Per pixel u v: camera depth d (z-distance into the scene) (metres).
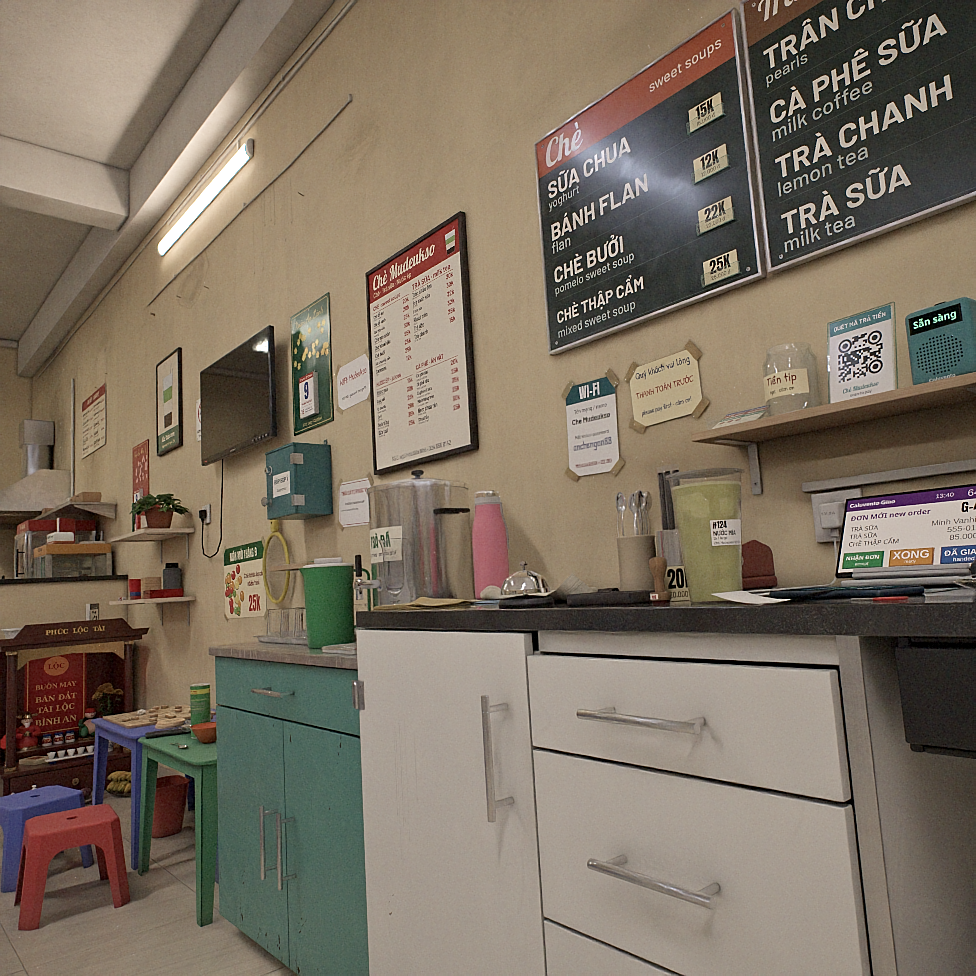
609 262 1.679
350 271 2.587
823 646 0.759
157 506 3.968
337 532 2.601
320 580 1.899
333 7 2.738
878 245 1.258
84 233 4.978
